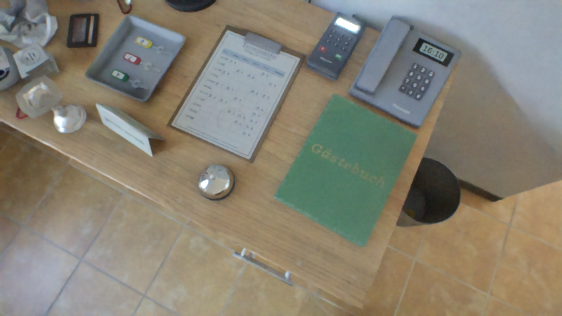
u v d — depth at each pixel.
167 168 0.815
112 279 1.457
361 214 0.755
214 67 0.892
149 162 0.819
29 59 0.831
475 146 1.238
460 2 0.766
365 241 0.737
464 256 1.481
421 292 1.438
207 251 1.490
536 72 0.837
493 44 0.823
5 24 0.894
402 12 0.864
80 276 1.461
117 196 1.564
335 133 0.812
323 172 0.784
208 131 0.838
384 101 0.840
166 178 0.807
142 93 0.871
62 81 0.885
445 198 1.382
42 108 0.733
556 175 1.167
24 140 1.648
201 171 0.778
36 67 0.828
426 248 1.492
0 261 1.480
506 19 0.751
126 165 0.817
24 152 1.628
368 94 0.836
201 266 1.472
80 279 1.457
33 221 1.531
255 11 0.949
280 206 0.787
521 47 0.795
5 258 1.484
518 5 0.712
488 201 1.553
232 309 1.420
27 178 1.590
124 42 0.917
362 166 0.788
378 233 0.768
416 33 0.840
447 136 1.265
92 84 0.882
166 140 0.836
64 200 1.559
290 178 0.780
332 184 0.775
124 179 0.807
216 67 0.892
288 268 0.746
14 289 1.446
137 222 1.528
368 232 0.743
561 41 0.738
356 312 1.416
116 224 1.526
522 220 1.527
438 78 0.826
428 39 0.835
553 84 0.845
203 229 1.518
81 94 0.874
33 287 1.448
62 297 1.436
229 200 0.791
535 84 0.870
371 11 0.908
